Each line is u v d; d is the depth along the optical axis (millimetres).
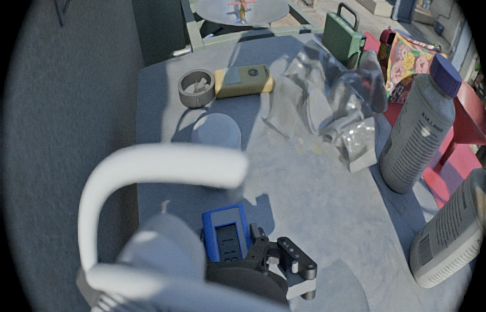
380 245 246
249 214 274
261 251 175
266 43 492
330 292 220
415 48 321
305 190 292
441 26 3332
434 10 3584
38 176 148
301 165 314
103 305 54
